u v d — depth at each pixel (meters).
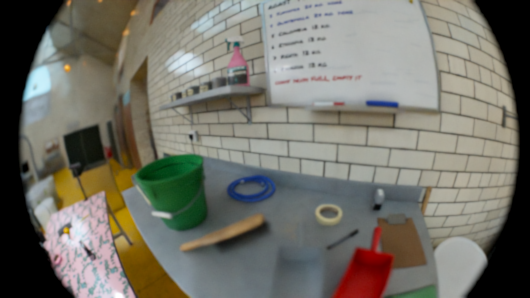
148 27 1.422
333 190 0.682
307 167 0.757
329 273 0.302
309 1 0.500
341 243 0.400
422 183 0.460
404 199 0.499
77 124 3.993
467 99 0.245
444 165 0.380
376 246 0.300
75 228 0.340
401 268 0.225
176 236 0.452
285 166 0.822
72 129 3.740
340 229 0.463
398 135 0.497
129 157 3.621
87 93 3.746
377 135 0.549
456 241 0.241
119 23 2.261
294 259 0.364
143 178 0.494
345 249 0.372
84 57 2.917
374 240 0.322
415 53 0.352
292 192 0.747
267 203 0.674
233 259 0.381
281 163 0.830
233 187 0.803
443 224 0.380
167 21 1.110
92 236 0.386
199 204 0.526
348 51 0.507
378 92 0.494
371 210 0.518
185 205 0.467
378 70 0.467
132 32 2.008
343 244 0.394
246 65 0.648
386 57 0.431
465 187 0.296
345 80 0.551
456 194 0.335
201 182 0.543
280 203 0.667
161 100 1.423
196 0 0.838
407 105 0.439
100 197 0.809
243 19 0.704
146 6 1.456
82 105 3.593
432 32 0.265
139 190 0.710
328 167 0.700
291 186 0.799
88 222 0.471
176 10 0.997
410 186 0.481
